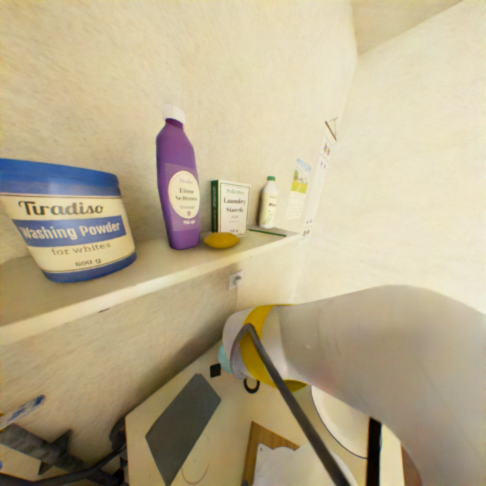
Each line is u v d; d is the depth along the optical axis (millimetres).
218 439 306
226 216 333
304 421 78
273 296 1050
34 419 263
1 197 109
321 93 620
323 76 588
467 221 626
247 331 139
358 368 66
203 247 286
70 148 195
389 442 314
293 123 547
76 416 319
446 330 51
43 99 167
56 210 122
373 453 67
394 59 674
